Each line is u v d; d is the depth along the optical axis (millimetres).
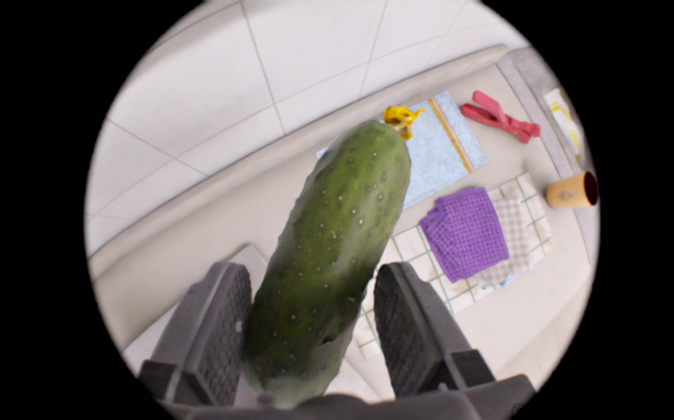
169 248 403
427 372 57
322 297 83
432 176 456
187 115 220
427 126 462
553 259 477
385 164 90
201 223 413
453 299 443
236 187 420
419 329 63
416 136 458
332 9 191
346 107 391
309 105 336
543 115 503
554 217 484
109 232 320
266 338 81
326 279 83
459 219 438
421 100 470
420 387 61
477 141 476
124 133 185
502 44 449
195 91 199
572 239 487
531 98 502
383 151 90
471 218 437
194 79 185
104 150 182
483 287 446
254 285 400
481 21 317
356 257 87
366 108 400
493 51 432
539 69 514
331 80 304
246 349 85
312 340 81
